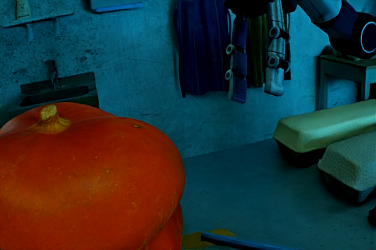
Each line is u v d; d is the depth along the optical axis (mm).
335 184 485
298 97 2138
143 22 1683
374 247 354
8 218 192
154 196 244
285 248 370
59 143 257
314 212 447
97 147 251
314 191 499
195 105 1915
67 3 1526
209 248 401
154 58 1758
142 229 229
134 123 295
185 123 1927
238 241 394
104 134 265
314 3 552
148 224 234
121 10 1627
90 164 237
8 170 212
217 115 1980
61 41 1572
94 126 277
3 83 1525
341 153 462
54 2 1502
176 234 294
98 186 227
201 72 1831
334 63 1923
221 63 1812
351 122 582
